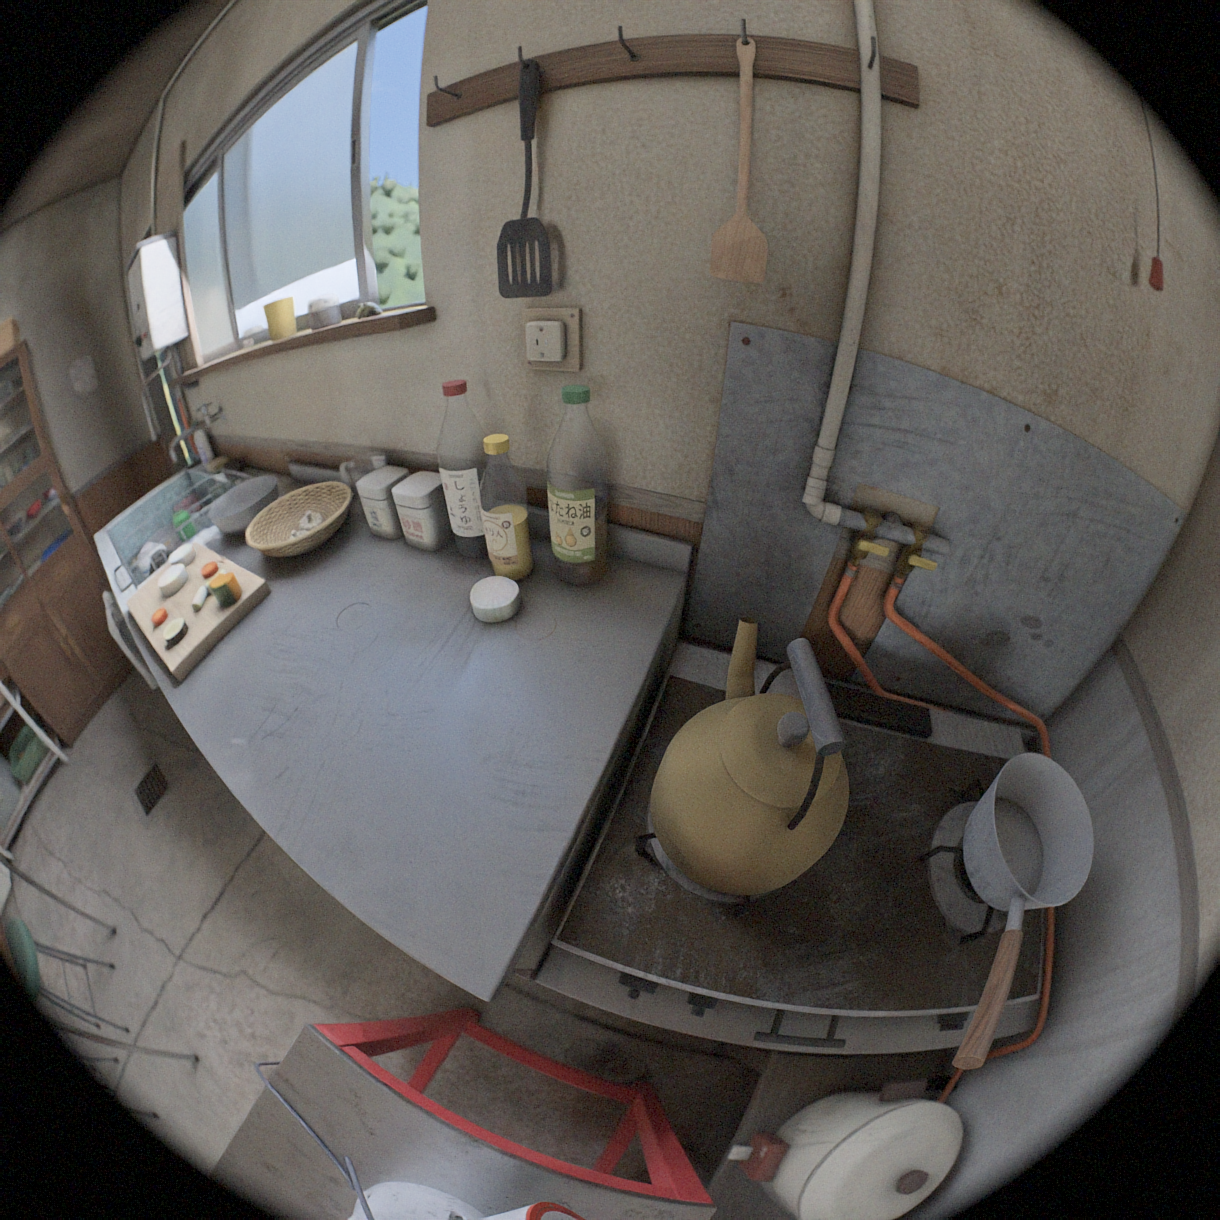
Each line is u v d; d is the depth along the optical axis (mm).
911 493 444
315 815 326
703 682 539
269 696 429
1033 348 273
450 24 206
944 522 443
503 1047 507
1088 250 156
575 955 377
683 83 248
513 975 729
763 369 438
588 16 195
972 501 410
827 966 262
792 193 302
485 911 284
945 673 565
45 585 684
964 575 466
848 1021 276
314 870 282
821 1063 345
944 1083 208
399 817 342
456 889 296
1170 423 182
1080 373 250
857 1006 221
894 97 168
